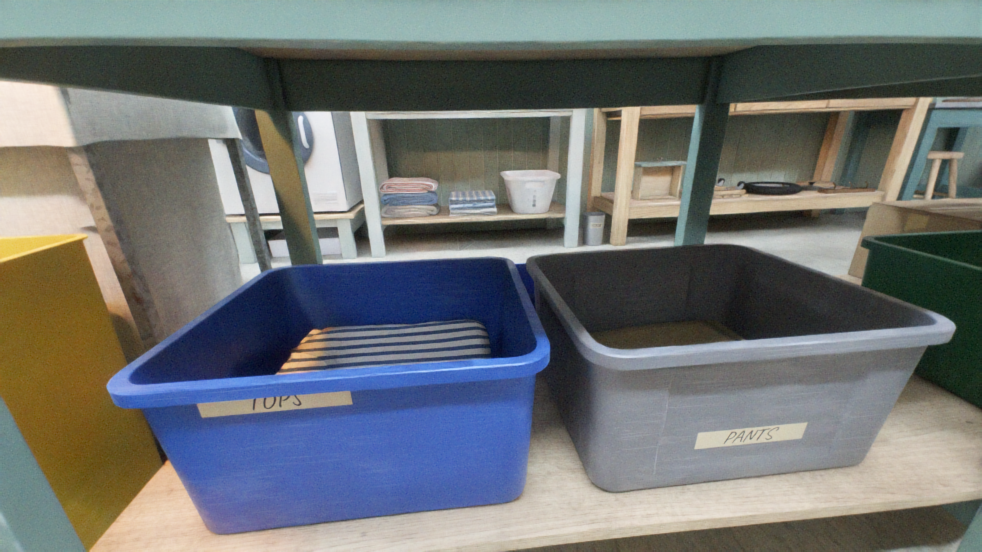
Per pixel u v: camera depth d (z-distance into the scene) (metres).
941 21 0.281
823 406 0.523
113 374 0.663
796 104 2.219
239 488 0.469
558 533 0.489
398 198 2.320
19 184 0.664
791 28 0.272
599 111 2.552
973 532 0.557
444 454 0.478
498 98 1.017
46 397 0.557
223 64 0.760
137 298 0.706
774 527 0.709
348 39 0.248
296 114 1.932
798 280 0.688
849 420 0.534
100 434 0.637
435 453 0.476
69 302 0.594
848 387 0.515
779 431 0.532
